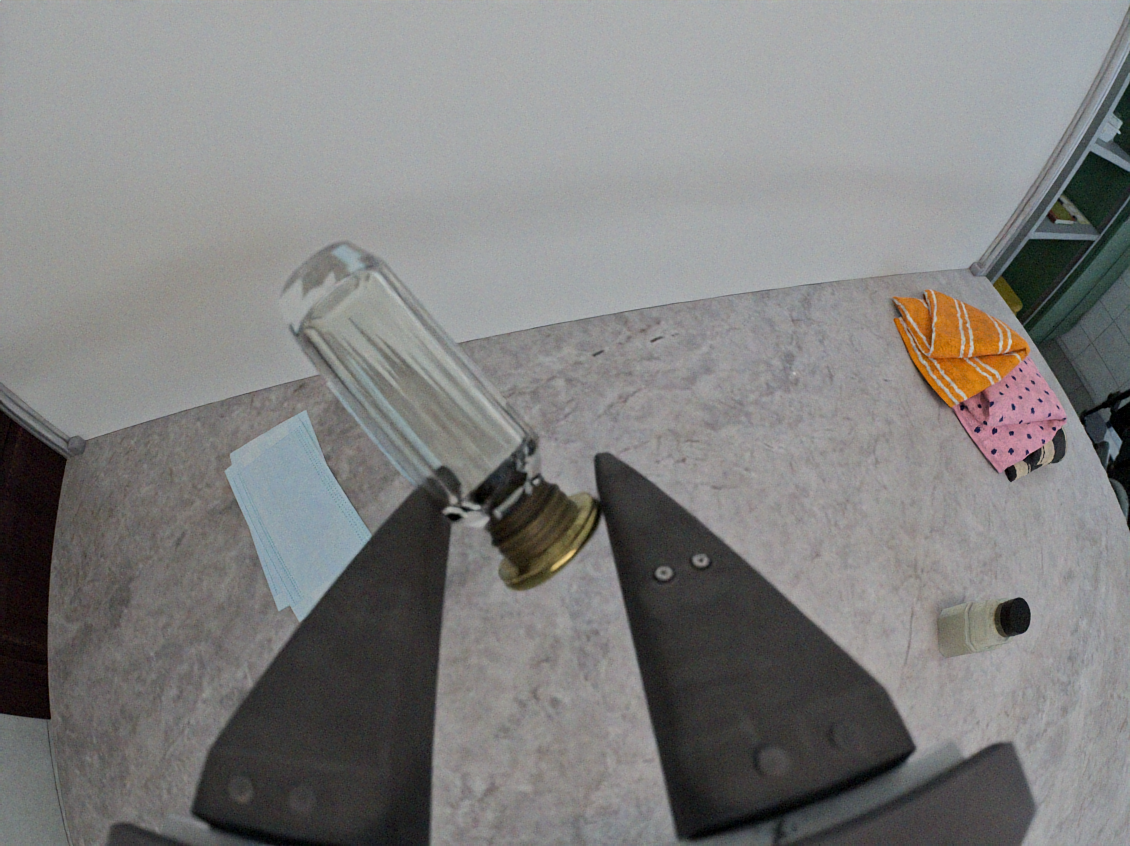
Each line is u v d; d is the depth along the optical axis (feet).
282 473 1.316
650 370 1.571
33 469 1.688
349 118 0.851
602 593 1.211
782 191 1.344
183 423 1.418
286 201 0.966
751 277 1.695
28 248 0.688
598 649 1.136
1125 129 2.229
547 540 0.364
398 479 1.355
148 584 1.118
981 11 0.746
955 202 1.520
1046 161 1.332
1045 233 2.747
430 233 1.192
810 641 0.215
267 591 1.159
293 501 1.272
